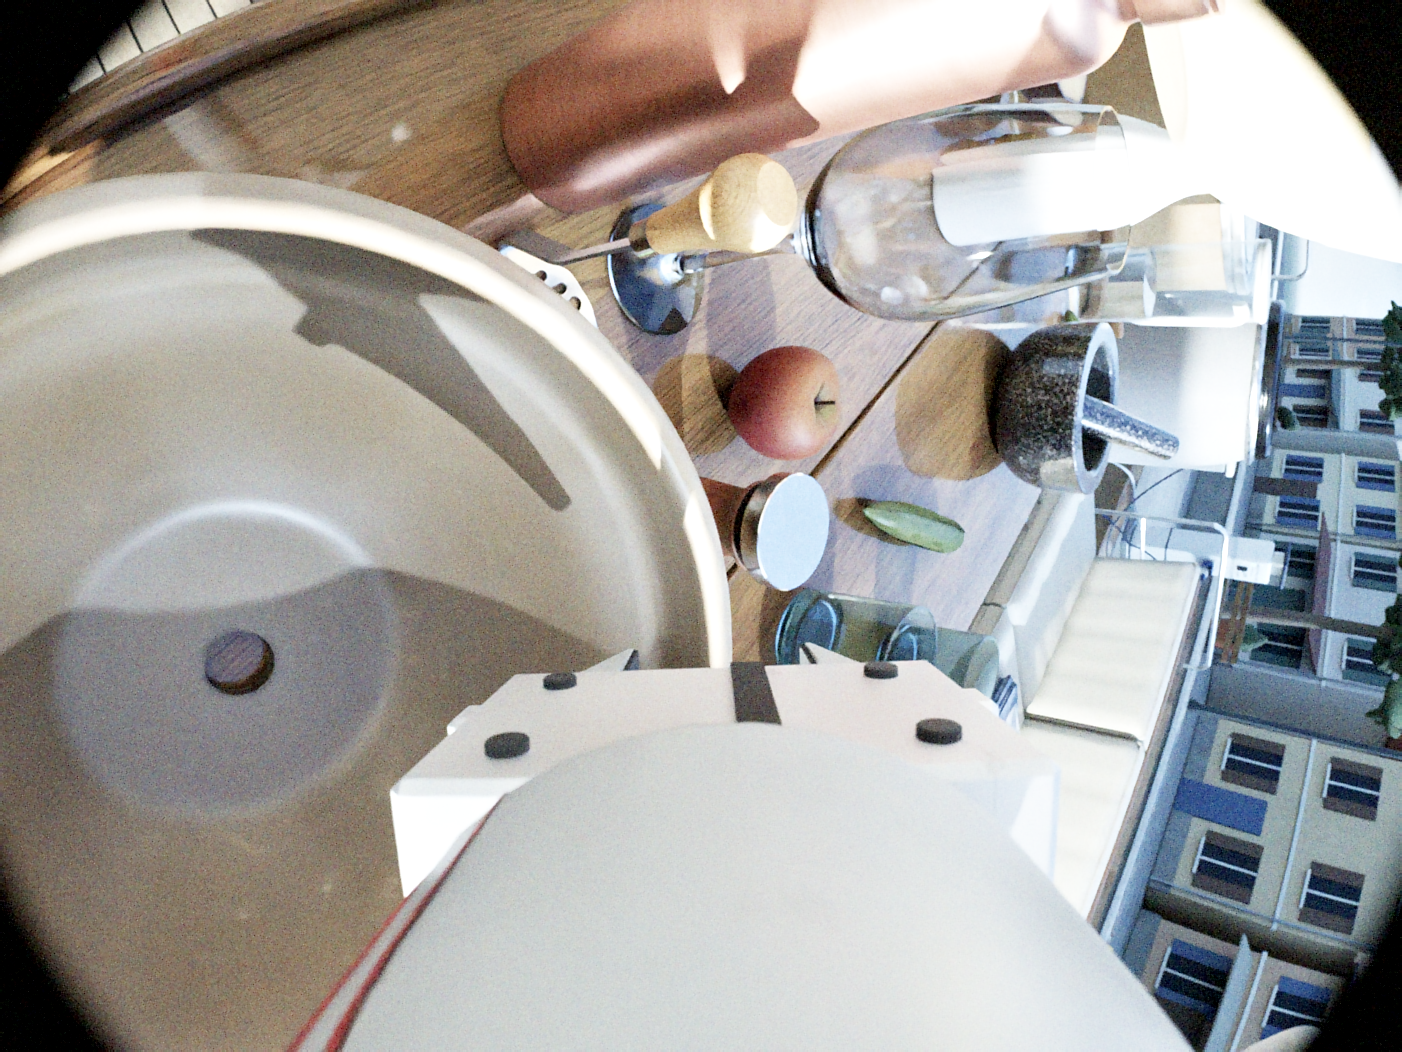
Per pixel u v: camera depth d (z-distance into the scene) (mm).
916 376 599
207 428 200
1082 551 2197
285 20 204
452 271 162
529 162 290
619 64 234
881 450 574
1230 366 1520
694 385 402
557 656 280
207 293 151
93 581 201
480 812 80
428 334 192
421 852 80
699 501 231
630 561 258
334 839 257
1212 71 215
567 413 224
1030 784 78
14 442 147
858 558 574
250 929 221
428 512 260
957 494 707
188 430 196
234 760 241
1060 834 1675
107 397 163
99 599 204
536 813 54
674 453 220
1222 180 256
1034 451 693
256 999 205
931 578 692
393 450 237
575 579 268
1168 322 907
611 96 242
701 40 208
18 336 123
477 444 236
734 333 420
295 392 204
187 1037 180
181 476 208
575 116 258
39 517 171
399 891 253
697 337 398
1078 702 1944
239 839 238
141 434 184
